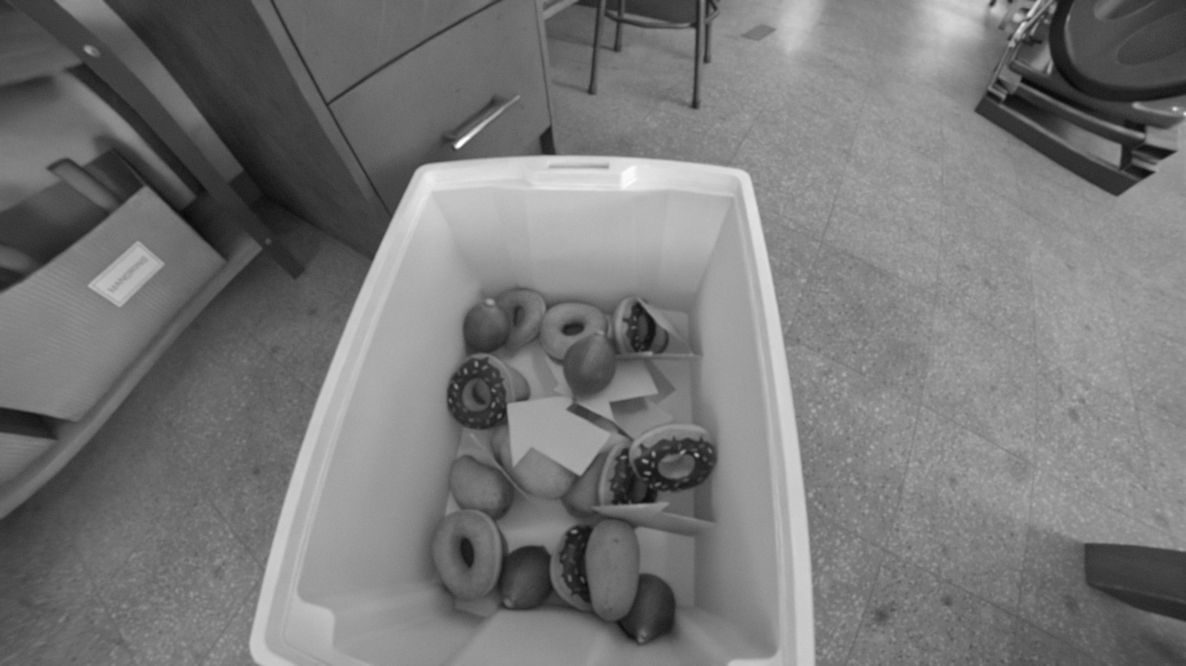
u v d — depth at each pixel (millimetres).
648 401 586
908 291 693
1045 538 459
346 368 348
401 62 467
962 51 1295
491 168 473
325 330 698
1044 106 896
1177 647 387
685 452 428
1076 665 381
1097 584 411
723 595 373
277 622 248
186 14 365
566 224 521
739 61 1131
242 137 627
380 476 393
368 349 377
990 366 609
